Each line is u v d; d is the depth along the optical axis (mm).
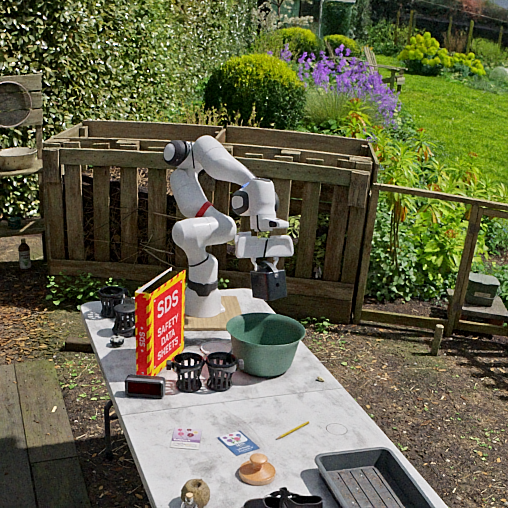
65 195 4271
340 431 2137
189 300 2703
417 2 21045
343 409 2242
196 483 1799
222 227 2538
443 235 4855
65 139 4103
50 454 3233
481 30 21821
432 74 16839
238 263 4427
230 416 2173
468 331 4602
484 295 4503
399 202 4257
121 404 2201
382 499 1873
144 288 2201
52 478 3087
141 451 2002
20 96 4432
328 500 1865
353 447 2071
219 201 4166
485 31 21965
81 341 4028
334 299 4446
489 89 16065
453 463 3337
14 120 4462
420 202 6592
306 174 3975
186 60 9900
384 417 3637
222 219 2544
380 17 21296
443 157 8813
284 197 4100
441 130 10460
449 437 3522
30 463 3177
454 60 17059
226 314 2753
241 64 7877
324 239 4252
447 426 3607
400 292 4837
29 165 4513
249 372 2367
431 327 4499
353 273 4344
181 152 2474
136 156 4026
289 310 4533
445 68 18209
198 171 2595
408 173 4106
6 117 4432
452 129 10631
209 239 2539
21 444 3285
